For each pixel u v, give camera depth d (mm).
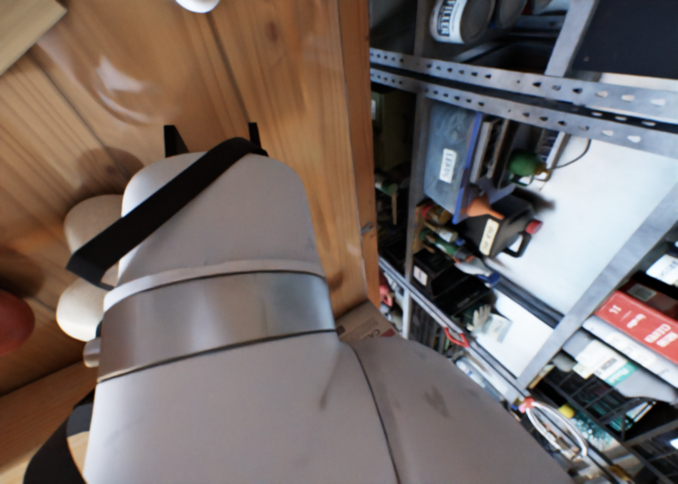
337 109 343
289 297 88
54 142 239
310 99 320
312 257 110
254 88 286
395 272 1629
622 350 757
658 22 476
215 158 109
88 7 211
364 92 734
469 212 1004
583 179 1006
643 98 513
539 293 1367
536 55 944
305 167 364
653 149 531
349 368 91
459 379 88
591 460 1028
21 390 335
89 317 192
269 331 80
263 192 110
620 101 537
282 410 75
